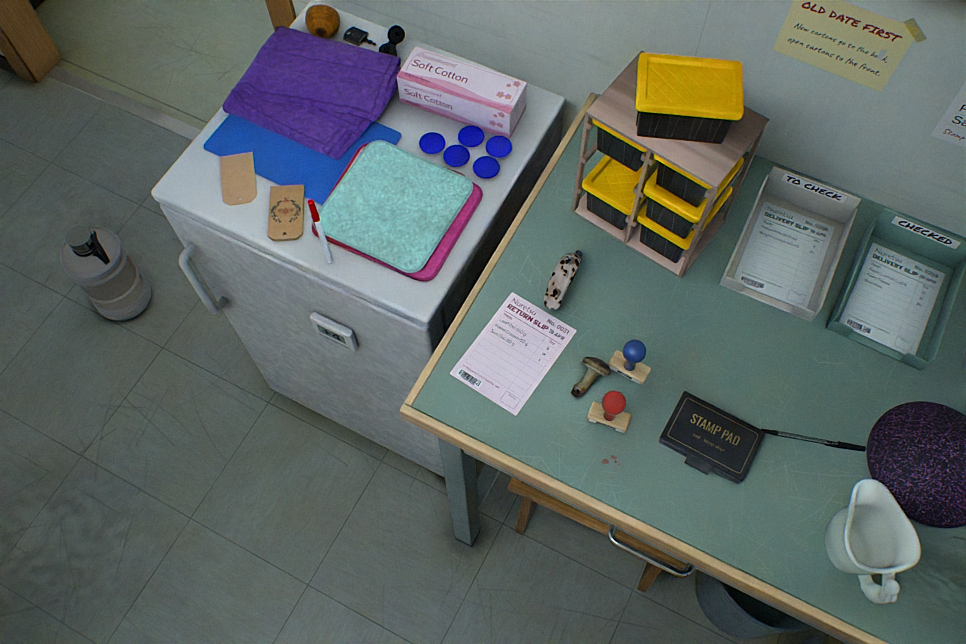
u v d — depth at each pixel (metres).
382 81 1.305
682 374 1.121
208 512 1.854
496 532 1.830
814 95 1.151
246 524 1.841
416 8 1.391
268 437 1.929
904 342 1.134
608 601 1.764
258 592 1.778
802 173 1.263
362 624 1.748
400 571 1.795
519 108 1.283
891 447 1.050
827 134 1.196
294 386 1.806
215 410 1.959
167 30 2.487
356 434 1.931
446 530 1.833
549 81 1.383
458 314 1.164
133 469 1.898
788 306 1.160
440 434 1.102
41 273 2.125
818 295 1.167
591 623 1.745
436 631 1.741
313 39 1.347
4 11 2.201
